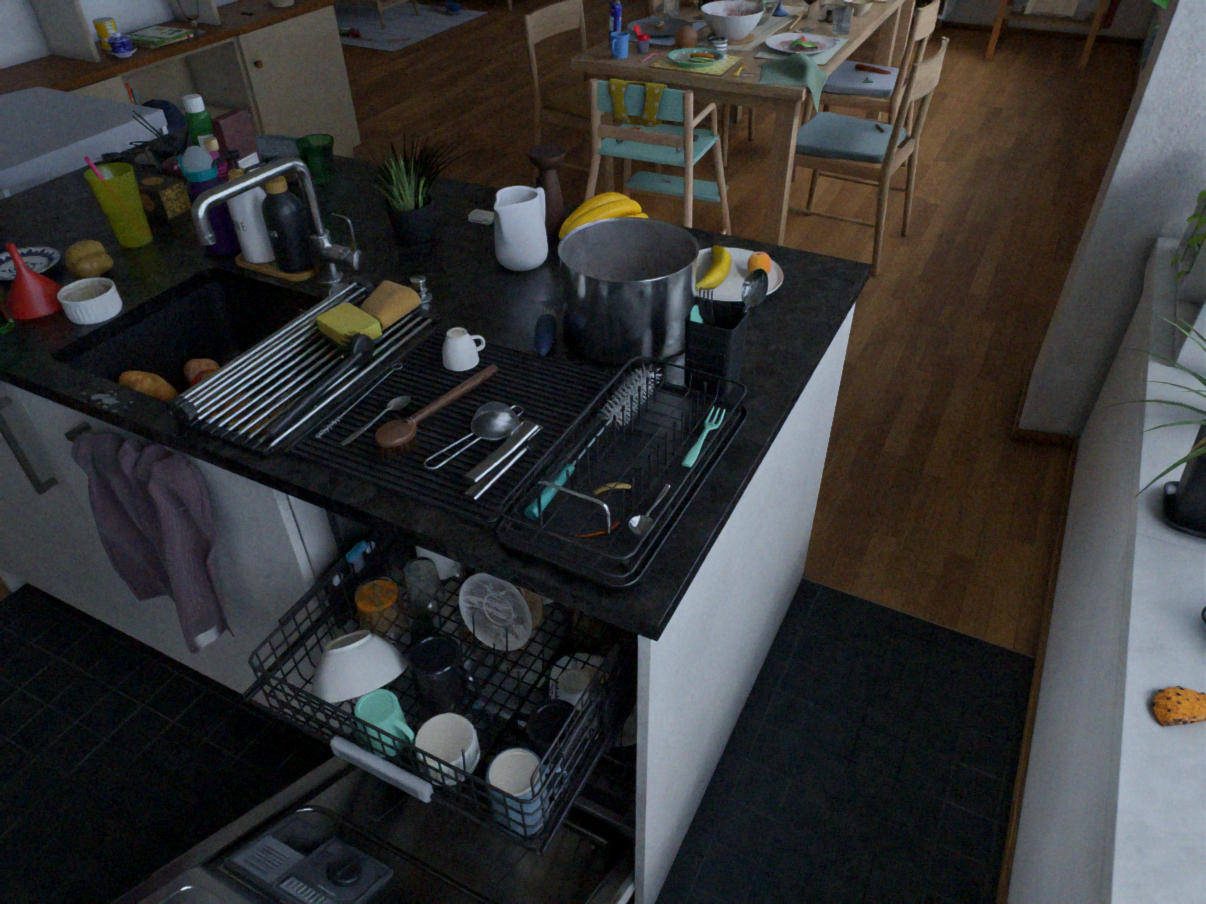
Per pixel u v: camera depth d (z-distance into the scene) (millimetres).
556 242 1784
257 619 1603
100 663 2089
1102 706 1356
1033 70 5521
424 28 6562
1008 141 4596
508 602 1380
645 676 1112
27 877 1699
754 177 4292
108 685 2041
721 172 3291
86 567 1881
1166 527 1416
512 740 1729
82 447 1385
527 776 1141
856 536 2372
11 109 2638
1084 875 1172
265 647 1666
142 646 2125
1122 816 1044
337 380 1372
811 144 3358
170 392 1655
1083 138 4607
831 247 3698
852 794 1798
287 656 1334
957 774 1829
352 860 1334
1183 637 1246
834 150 3321
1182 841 1020
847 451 2651
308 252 1675
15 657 2107
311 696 1202
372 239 1809
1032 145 4545
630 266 1557
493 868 1418
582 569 1079
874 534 2376
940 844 1717
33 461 1664
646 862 1445
